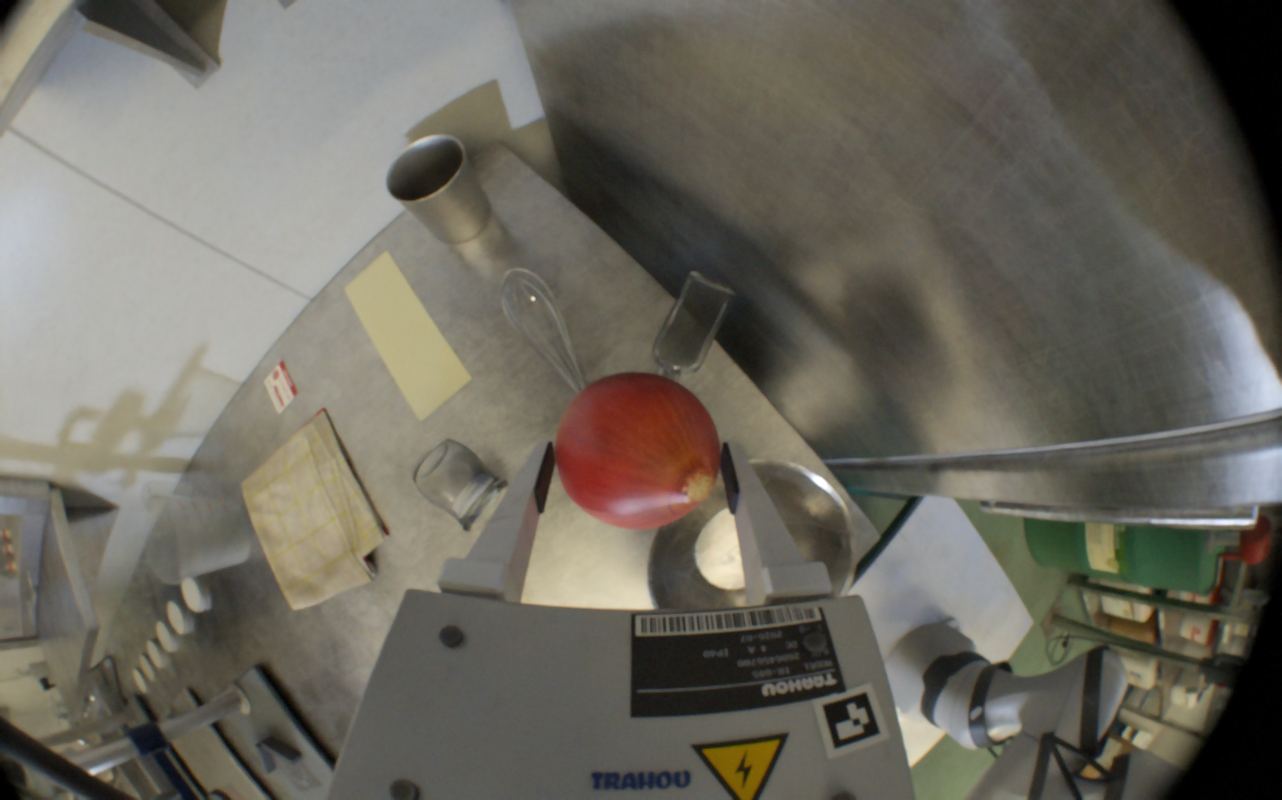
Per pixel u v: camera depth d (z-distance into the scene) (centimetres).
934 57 10.5
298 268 46.8
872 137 17.4
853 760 5.9
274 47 22.4
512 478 46.2
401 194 44.0
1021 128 9.3
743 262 41.1
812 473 34.7
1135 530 51.3
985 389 21.8
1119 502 12.5
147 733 22.1
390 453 48.1
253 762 43.2
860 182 20.8
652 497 16.4
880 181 19.3
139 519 47.5
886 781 5.2
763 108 22.5
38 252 14.0
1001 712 25.0
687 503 16.2
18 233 10.7
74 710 20.7
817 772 5.9
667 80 27.3
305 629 46.1
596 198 61.0
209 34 16.3
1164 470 8.3
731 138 27.6
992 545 109.8
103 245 21.2
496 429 47.2
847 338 34.5
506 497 15.7
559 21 29.4
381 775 6.1
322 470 47.4
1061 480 17.7
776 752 6.5
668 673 8.7
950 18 8.2
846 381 39.7
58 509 25.8
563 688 8.5
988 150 11.7
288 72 25.7
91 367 26.9
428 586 45.4
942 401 27.3
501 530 14.1
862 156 19.1
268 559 45.5
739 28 18.0
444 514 46.4
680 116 30.1
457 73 39.8
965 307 19.7
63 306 19.8
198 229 30.7
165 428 43.6
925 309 23.2
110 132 14.8
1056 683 20.1
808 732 6.8
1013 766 17.0
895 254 22.5
